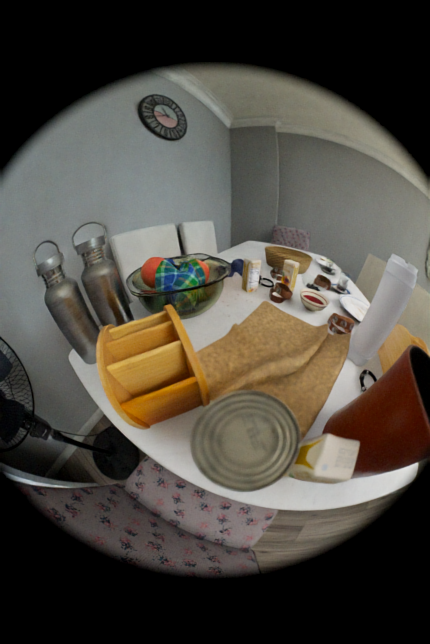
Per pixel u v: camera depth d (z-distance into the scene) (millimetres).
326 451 53
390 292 113
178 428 156
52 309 138
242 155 1076
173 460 120
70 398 496
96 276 182
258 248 1039
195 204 1043
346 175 676
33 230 191
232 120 635
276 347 257
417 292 187
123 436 608
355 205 883
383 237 840
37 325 324
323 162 738
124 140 266
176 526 102
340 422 102
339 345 234
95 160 243
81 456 413
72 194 269
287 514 209
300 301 398
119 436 600
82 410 568
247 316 343
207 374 220
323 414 149
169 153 549
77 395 544
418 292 180
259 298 409
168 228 779
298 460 68
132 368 129
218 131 715
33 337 307
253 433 77
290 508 52
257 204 1486
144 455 557
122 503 113
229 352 254
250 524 107
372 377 165
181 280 298
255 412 89
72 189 254
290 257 534
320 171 862
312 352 219
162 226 737
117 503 103
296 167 995
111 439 567
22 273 211
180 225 891
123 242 547
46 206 192
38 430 143
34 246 226
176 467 113
